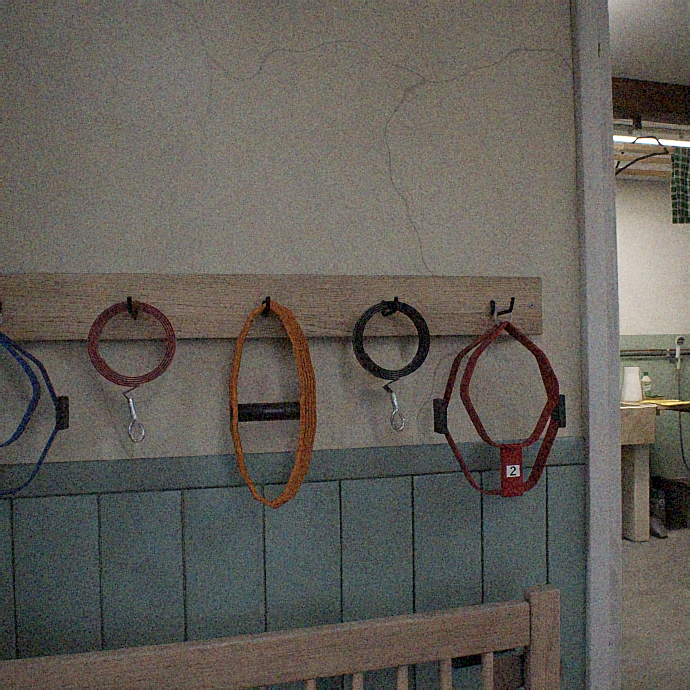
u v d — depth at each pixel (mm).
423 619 778
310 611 882
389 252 921
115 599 826
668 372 4429
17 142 813
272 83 886
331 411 900
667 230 4443
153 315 777
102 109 837
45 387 818
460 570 931
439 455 926
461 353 889
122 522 830
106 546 825
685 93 2764
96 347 763
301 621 880
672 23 2220
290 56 892
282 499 794
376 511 905
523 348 966
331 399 901
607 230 991
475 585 936
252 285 852
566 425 981
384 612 906
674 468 4435
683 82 2736
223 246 871
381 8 924
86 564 819
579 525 975
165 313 827
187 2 862
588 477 969
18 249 812
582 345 982
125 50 843
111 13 839
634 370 4094
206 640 724
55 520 812
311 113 899
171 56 856
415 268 929
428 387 932
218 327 841
